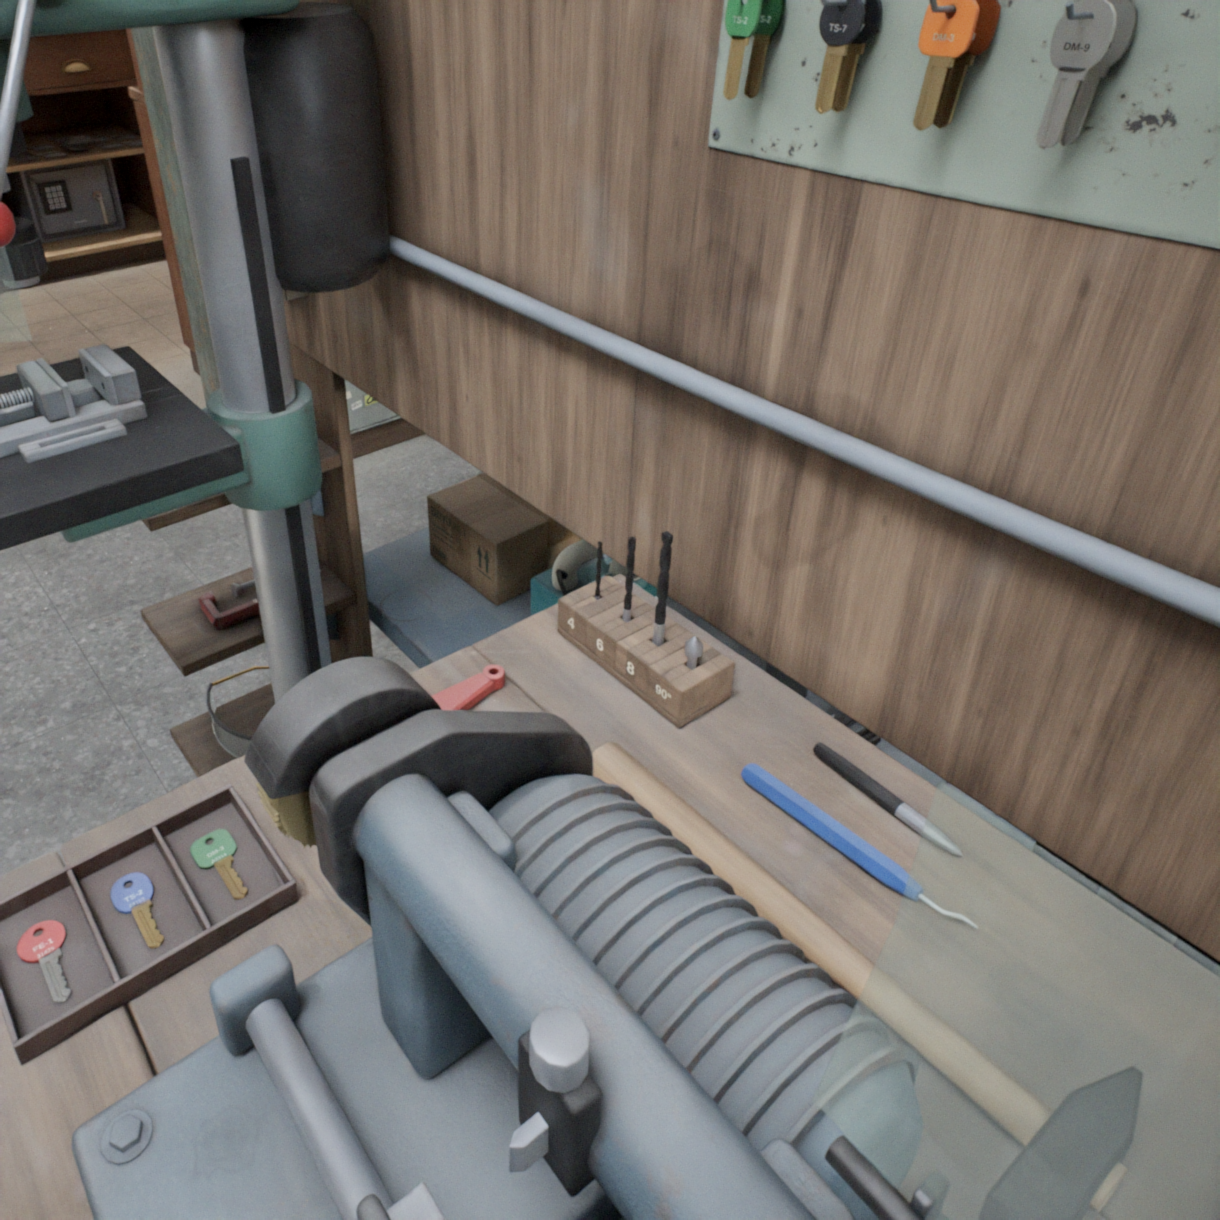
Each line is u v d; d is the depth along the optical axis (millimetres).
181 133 835
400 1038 462
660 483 770
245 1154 439
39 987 550
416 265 930
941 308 540
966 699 610
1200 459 468
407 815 407
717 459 711
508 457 937
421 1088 458
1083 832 578
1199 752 513
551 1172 429
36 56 3827
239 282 892
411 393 1052
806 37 554
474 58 790
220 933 562
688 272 677
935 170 519
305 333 1225
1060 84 443
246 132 841
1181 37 425
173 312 3892
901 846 610
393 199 955
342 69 832
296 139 844
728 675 700
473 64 793
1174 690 511
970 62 484
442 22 809
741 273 640
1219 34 415
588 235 746
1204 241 439
